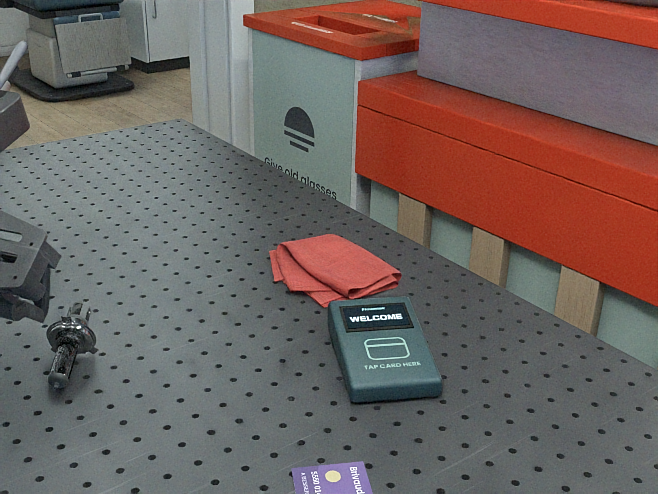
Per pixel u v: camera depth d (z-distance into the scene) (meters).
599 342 0.772
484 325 0.795
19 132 0.575
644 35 0.879
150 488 0.586
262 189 1.098
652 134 1.072
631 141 1.087
